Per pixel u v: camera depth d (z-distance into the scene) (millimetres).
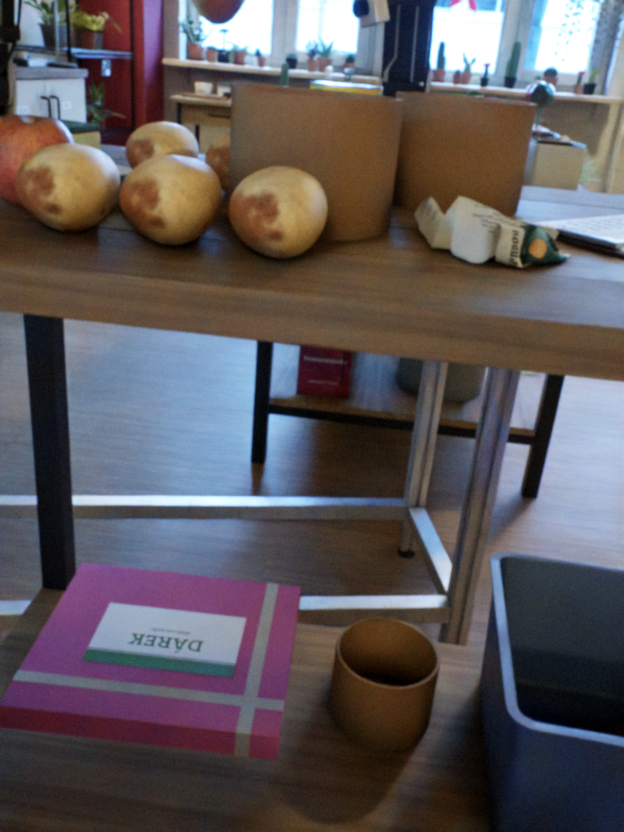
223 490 2028
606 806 826
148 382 2633
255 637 1002
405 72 1174
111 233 566
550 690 1115
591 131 4844
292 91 675
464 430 2071
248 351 2983
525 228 588
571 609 1075
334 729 1025
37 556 1711
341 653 1055
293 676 1105
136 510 1677
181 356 2878
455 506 2049
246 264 516
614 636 1080
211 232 598
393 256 574
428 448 1698
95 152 554
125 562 1716
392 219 708
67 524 1210
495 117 713
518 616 1091
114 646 967
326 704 1063
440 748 1011
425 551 1618
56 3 3446
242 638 998
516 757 821
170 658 956
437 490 2118
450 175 734
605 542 1949
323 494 2050
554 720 1064
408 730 996
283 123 571
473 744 1021
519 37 4793
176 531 1840
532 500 2111
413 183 753
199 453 2202
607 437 2525
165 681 921
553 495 2146
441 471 2220
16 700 879
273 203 494
